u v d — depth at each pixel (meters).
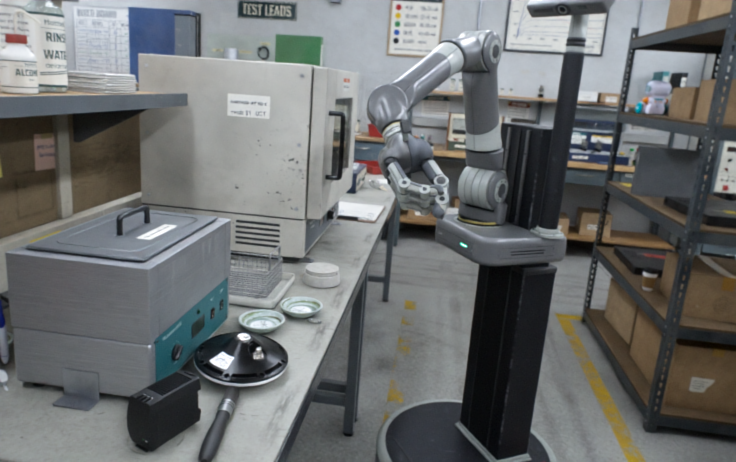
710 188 4.615
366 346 3.089
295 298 1.302
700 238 2.257
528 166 1.601
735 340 2.326
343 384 2.364
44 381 0.896
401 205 1.127
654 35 2.857
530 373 1.730
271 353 0.992
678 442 2.409
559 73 5.169
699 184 2.209
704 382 2.461
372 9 5.288
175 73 1.529
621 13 4.983
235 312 1.253
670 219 2.445
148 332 0.847
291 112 1.505
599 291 4.235
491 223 1.595
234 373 0.927
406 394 2.636
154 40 2.230
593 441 2.375
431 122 5.389
